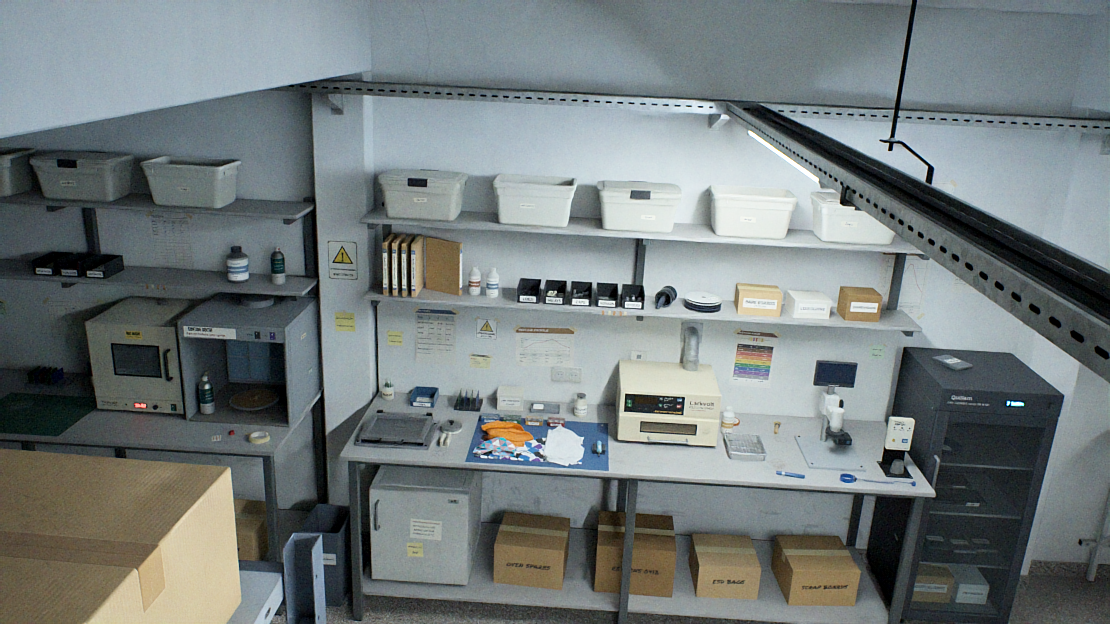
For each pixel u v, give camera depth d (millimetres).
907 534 3843
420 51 4012
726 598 4174
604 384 4408
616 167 4141
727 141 4081
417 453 3849
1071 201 3952
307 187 4234
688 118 4055
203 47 2319
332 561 4098
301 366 4129
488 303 4034
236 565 1205
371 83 3895
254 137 4169
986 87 3956
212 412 4107
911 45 3914
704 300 4063
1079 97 3896
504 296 4147
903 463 3861
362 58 3877
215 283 4129
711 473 3801
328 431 4476
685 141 4089
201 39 2305
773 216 3846
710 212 4189
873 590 4290
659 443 4053
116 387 4049
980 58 3918
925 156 4064
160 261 4382
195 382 4089
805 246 3855
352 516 3922
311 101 3959
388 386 4359
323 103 3957
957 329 4319
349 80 3886
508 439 3955
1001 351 4345
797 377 4351
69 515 1037
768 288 4099
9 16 1553
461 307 4311
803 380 4355
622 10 3919
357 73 3909
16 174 4013
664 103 3722
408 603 4242
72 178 3928
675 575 4331
